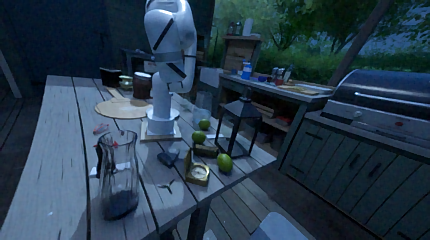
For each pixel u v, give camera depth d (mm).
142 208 425
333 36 12732
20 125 1916
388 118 1193
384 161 1240
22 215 399
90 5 2495
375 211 1418
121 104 997
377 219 1326
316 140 1500
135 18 2819
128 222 394
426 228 1189
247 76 2084
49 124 712
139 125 807
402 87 1187
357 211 1395
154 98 680
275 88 1715
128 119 848
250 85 1924
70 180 480
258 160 697
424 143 1122
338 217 1462
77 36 2532
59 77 1282
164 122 701
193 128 881
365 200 1348
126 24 2781
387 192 1261
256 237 696
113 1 2608
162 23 376
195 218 819
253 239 687
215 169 592
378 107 1248
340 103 1345
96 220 394
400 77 1232
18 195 437
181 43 404
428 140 1227
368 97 1217
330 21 12319
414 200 1192
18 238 364
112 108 923
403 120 1156
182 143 715
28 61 2404
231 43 2854
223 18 14671
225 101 2626
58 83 1164
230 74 2216
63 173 499
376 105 1253
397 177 1217
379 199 1296
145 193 477
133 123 816
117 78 1298
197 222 806
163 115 707
